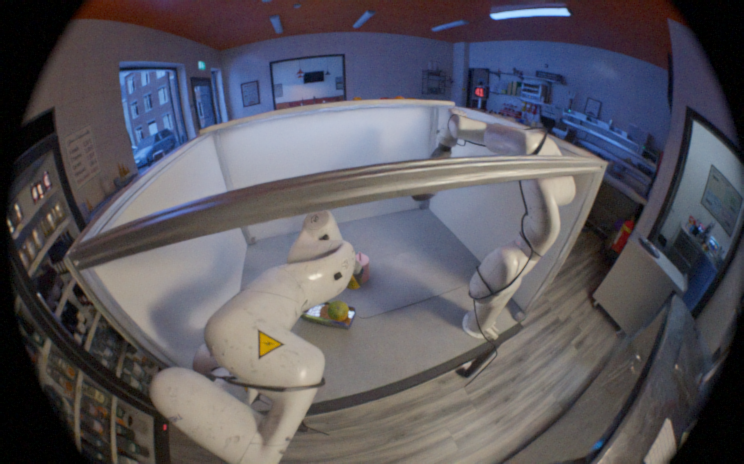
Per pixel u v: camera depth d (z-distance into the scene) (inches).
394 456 32.36
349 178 8.18
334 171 8.73
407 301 34.40
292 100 354.31
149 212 14.17
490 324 27.09
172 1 30.04
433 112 43.25
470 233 42.84
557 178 15.64
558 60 103.59
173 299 15.83
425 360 26.44
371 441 35.49
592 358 42.02
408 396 44.57
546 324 56.32
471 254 43.10
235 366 6.73
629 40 32.26
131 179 48.48
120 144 44.30
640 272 37.08
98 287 6.05
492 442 31.96
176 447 21.99
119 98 37.01
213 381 7.91
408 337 29.43
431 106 42.12
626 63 51.85
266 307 9.06
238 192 7.62
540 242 17.15
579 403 27.86
